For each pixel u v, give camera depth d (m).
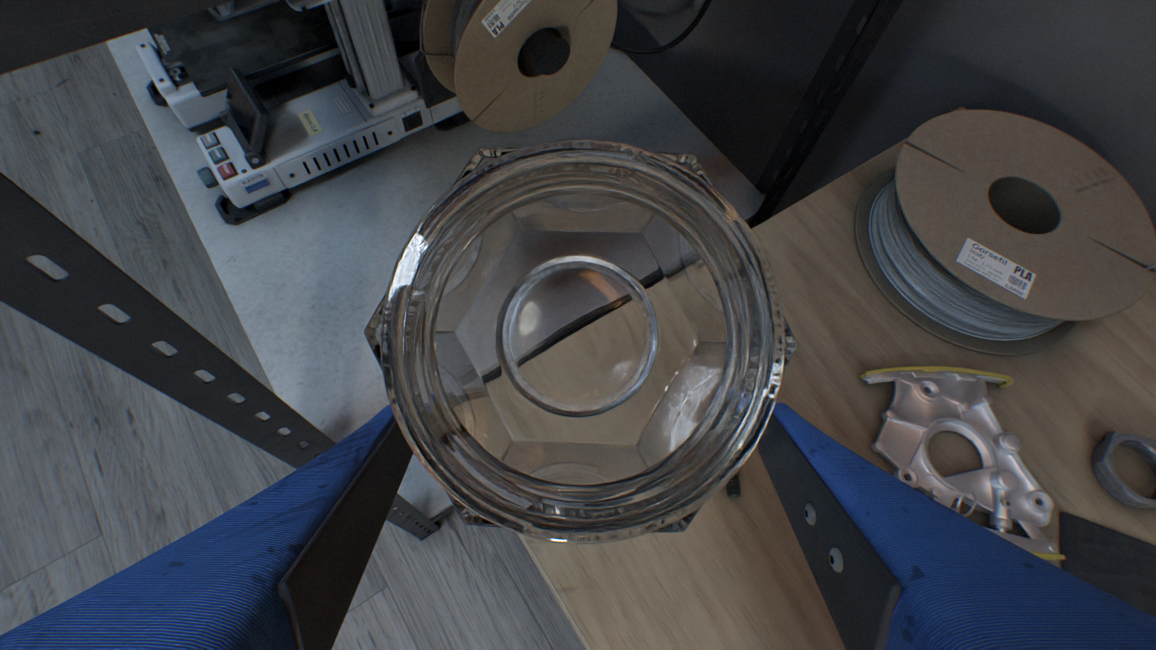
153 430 1.129
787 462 0.096
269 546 0.070
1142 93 0.472
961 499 0.384
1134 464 0.429
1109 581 0.390
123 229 1.322
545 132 0.739
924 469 0.412
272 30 0.662
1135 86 0.474
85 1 0.169
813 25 0.695
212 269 1.291
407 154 0.709
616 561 0.378
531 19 0.558
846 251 0.498
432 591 1.036
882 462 0.418
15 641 0.056
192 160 0.686
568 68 0.643
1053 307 0.407
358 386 0.577
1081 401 0.449
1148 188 0.500
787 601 0.374
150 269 1.281
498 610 1.029
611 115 0.759
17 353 1.180
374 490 0.092
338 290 0.622
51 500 1.063
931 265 0.444
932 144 0.469
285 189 0.672
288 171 0.638
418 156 0.709
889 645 0.066
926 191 0.447
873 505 0.076
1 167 1.375
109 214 1.337
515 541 1.081
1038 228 0.465
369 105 0.647
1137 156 0.495
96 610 0.060
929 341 0.464
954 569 0.064
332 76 0.699
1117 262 0.428
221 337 1.222
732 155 0.932
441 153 0.713
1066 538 0.401
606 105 0.766
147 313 0.272
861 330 0.465
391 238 0.655
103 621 0.058
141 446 1.115
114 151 1.416
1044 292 0.412
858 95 0.690
